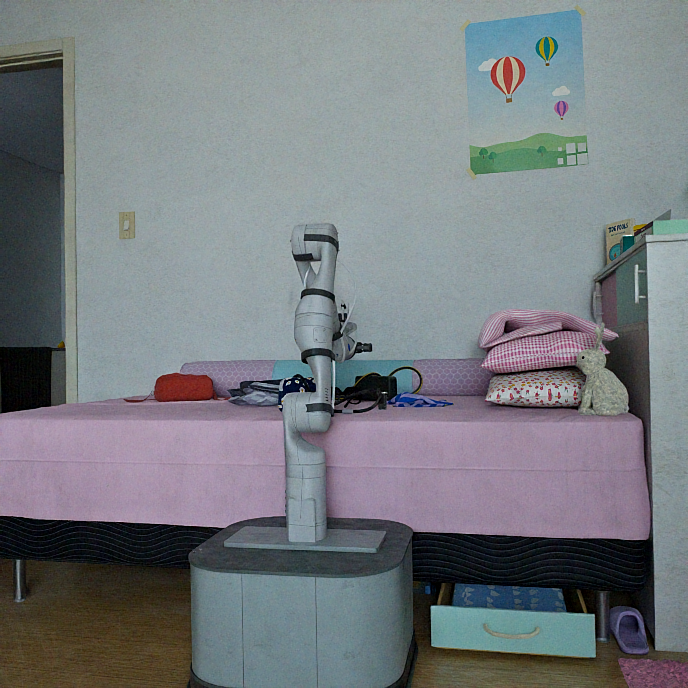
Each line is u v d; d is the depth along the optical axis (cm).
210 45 302.2
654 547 169.7
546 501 175.0
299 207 292.8
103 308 311.7
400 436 183.0
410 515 182.4
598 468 172.4
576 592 181.9
